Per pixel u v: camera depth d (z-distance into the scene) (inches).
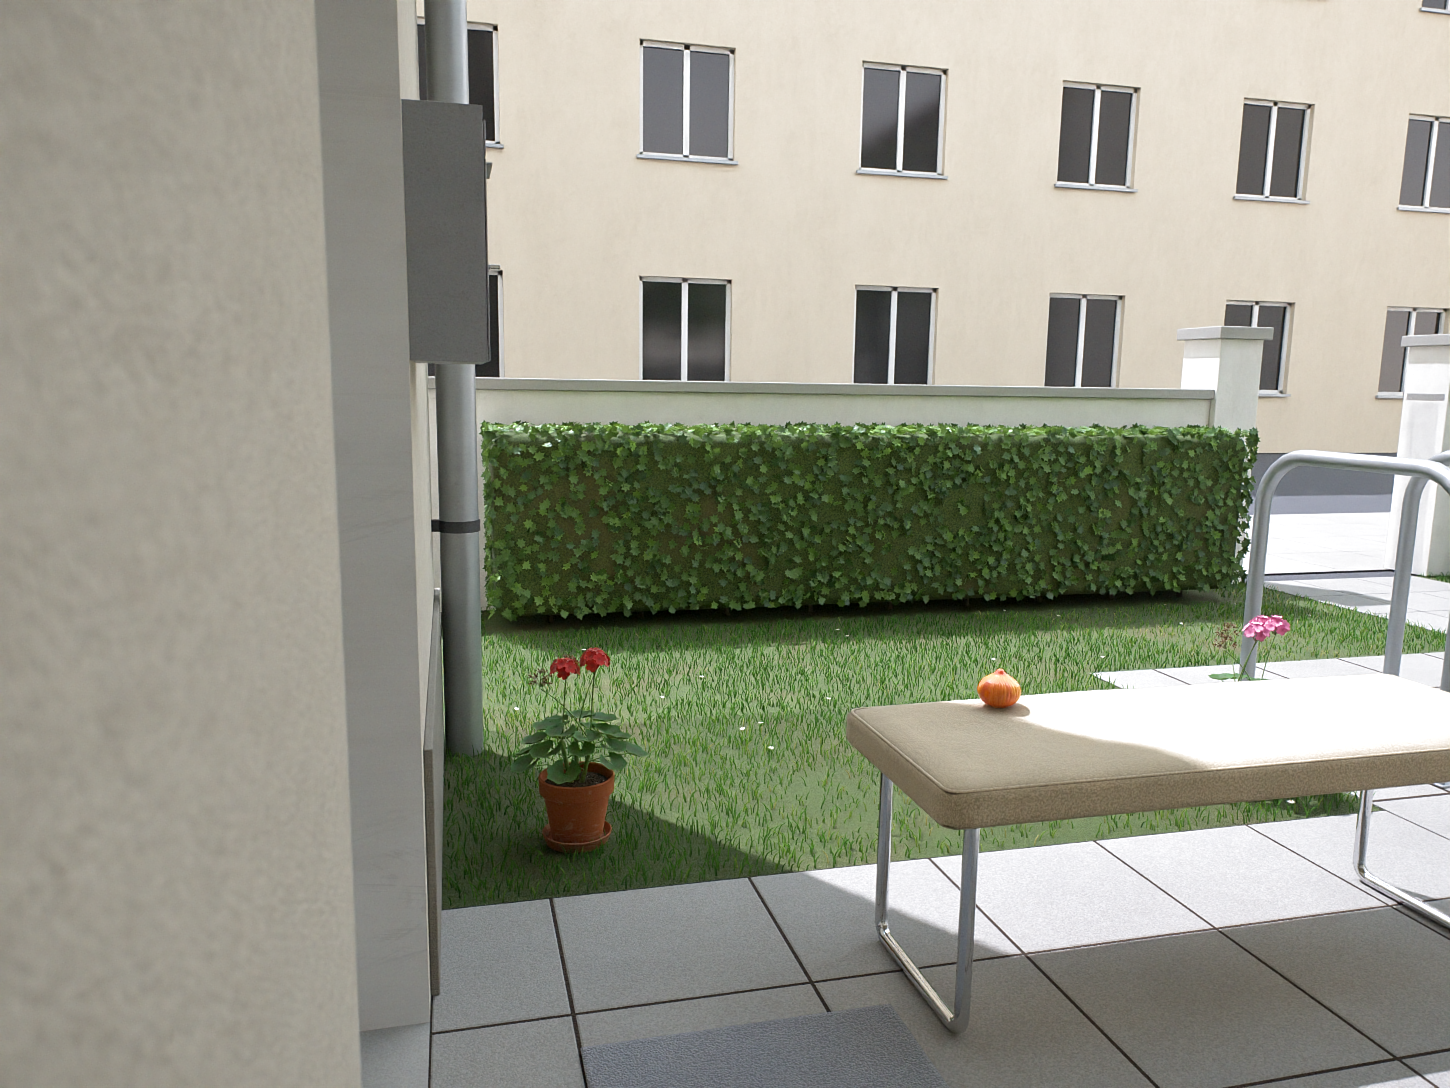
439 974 68.64
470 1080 60.57
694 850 91.02
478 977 70.96
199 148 9.68
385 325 59.02
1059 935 77.62
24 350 5.56
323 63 56.23
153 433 7.93
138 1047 7.19
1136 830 96.68
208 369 9.79
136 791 7.28
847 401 193.87
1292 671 151.85
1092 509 188.43
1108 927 78.90
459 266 61.01
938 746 66.62
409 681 62.41
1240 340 211.08
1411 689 81.30
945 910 81.02
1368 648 166.54
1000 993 70.09
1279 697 78.00
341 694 20.30
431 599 100.95
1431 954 75.96
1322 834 96.15
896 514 179.97
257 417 12.22
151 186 8.06
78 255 6.42
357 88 56.83
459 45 102.01
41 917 5.59
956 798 60.06
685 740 117.38
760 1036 64.63
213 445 9.91
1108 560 191.94
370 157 57.51
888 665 149.46
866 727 71.56
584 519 166.60
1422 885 86.56
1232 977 72.50
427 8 101.32
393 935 64.55
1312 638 173.05
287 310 14.73
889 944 74.46
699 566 172.57
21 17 5.65
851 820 97.81
